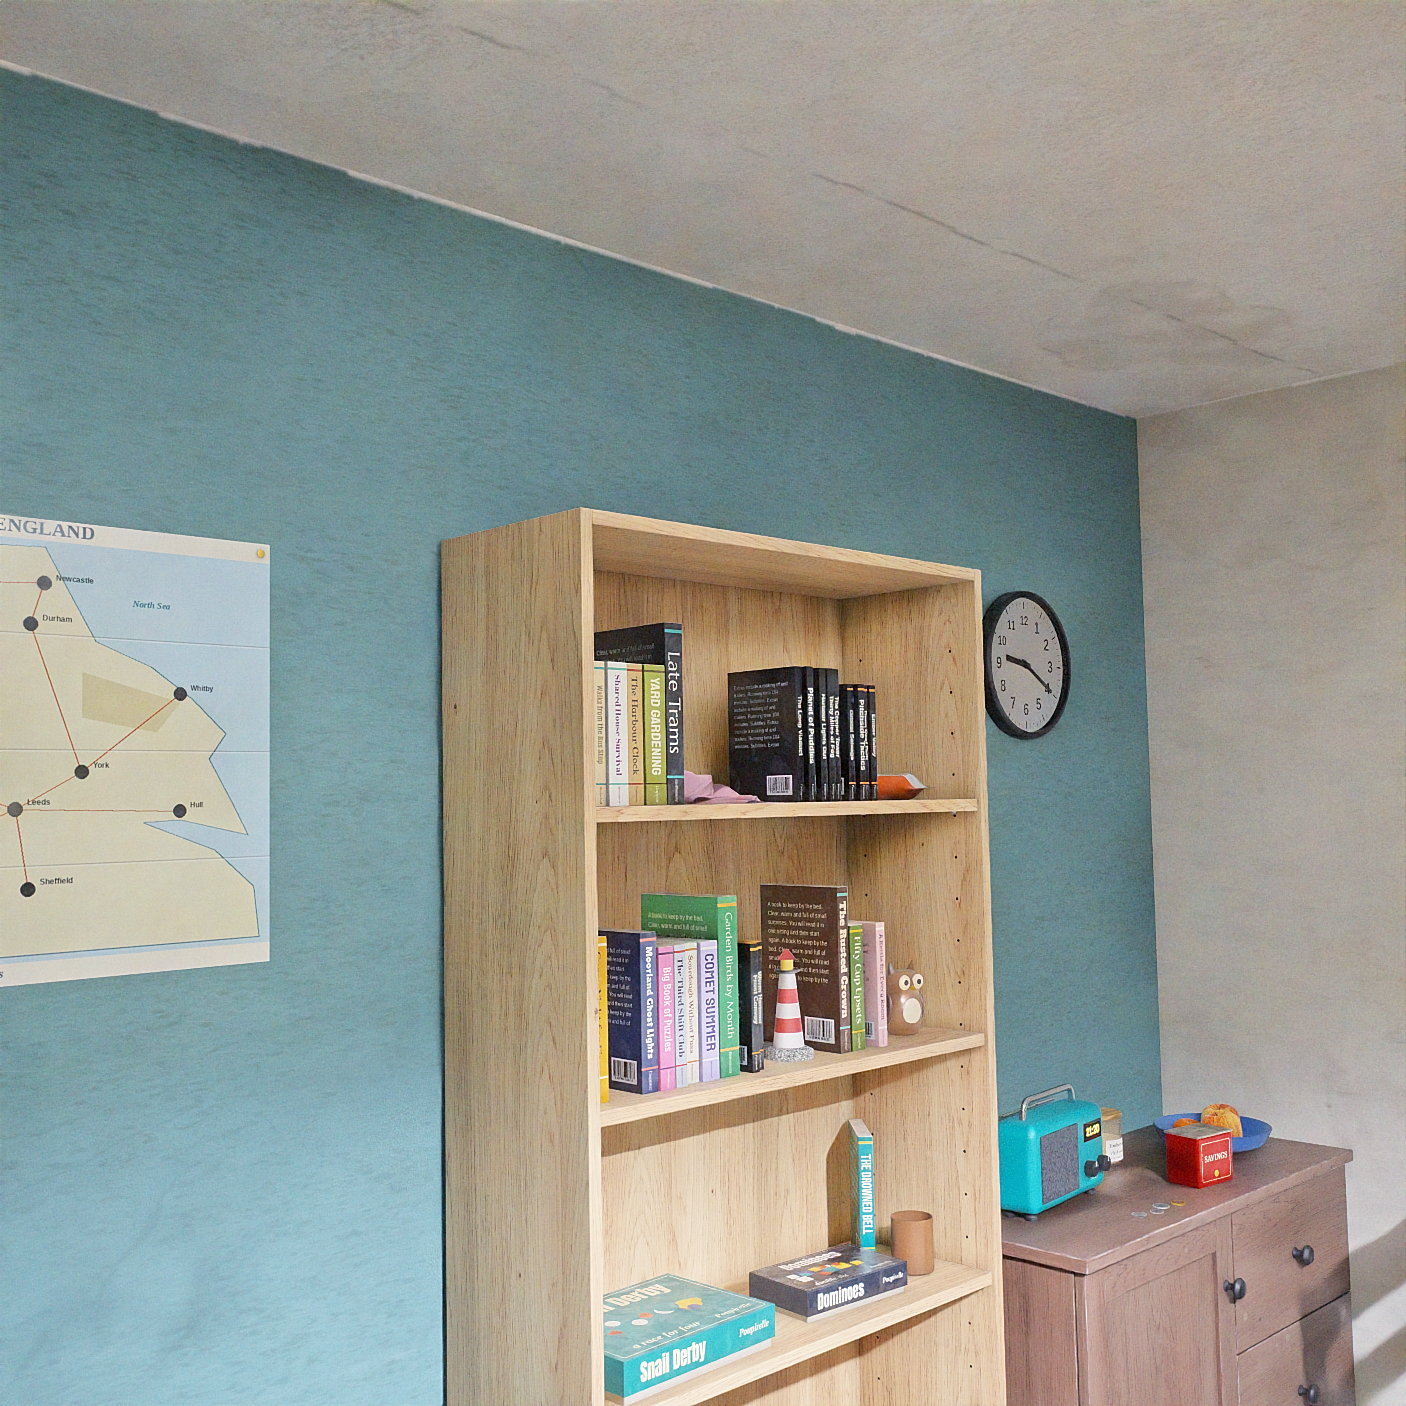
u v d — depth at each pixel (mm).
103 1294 1637
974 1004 2300
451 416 2027
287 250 1870
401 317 1981
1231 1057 3092
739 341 2429
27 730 1616
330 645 1878
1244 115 1832
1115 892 3120
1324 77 1738
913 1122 2376
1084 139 1891
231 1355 1733
